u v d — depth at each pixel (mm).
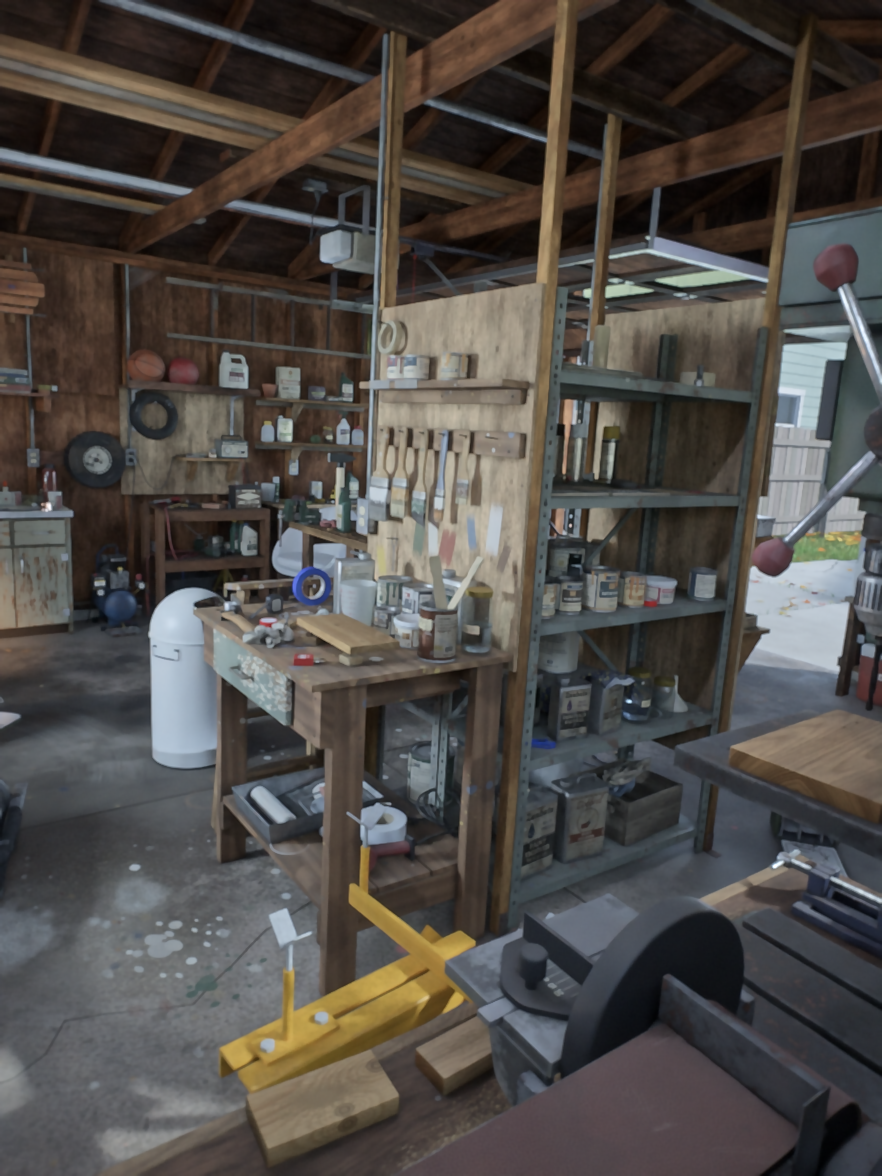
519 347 2070
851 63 2579
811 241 697
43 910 2345
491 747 2210
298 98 4278
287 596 5997
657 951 551
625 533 3138
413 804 2902
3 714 3763
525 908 2484
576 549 2864
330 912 2001
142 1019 1946
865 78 2635
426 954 1463
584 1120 457
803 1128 438
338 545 5842
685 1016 520
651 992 556
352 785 1967
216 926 2315
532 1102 467
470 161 5046
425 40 2484
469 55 2348
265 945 2243
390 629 2260
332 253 4088
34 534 4938
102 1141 1616
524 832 2421
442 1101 731
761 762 747
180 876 2554
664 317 2919
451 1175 419
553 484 2692
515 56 2658
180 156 4628
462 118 4619
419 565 2517
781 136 2864
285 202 5230
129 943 2220
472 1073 755
